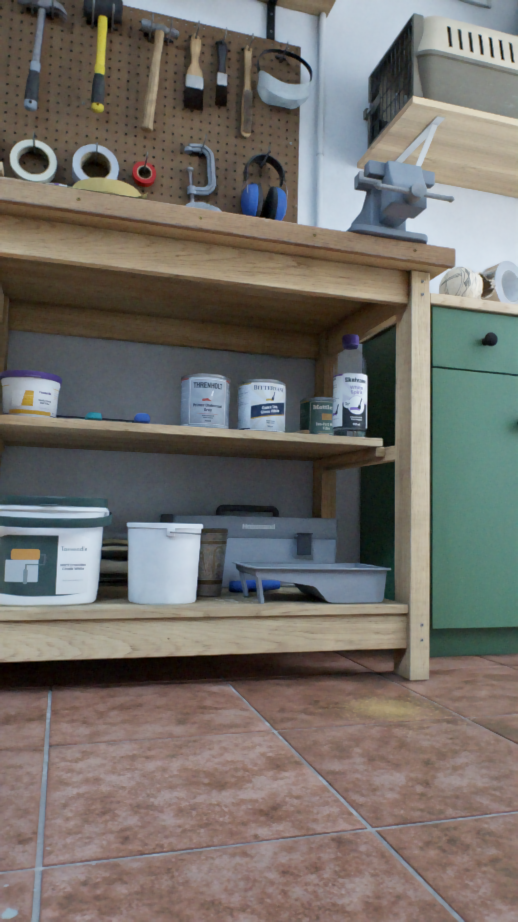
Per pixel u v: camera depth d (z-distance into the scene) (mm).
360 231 1308
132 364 1786
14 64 1734
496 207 2162
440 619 1536
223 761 866
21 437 1484
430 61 1738
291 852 633
